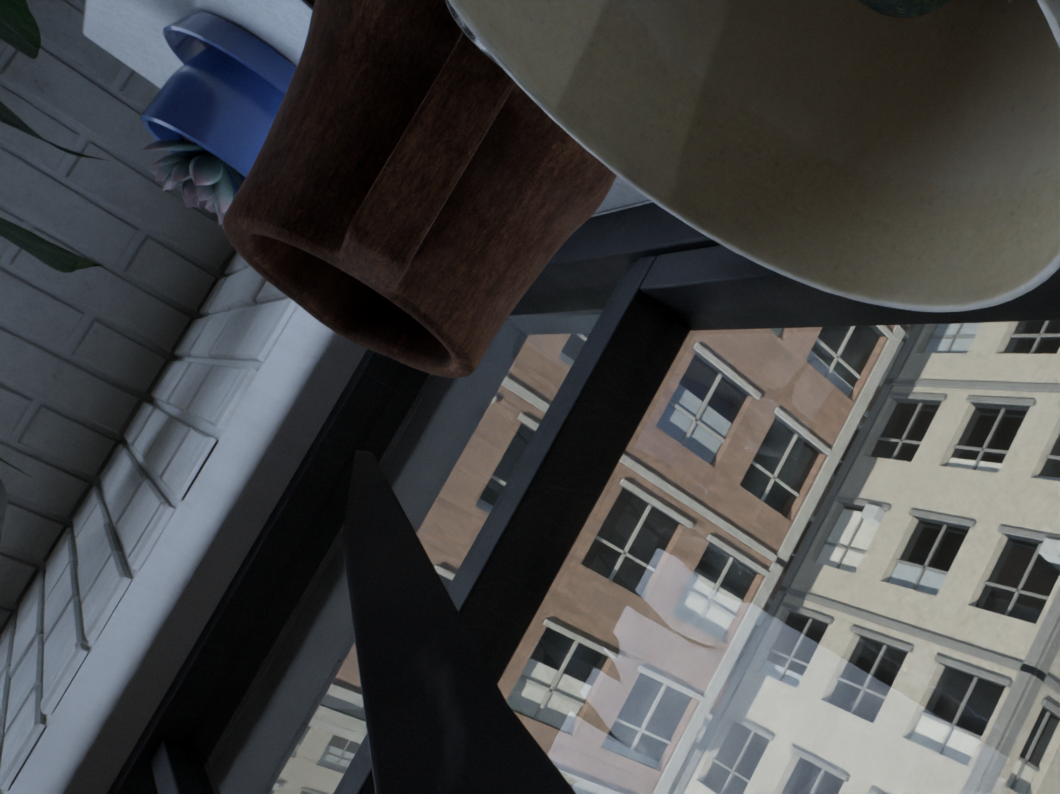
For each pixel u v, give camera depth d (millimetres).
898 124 307
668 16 297
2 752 973
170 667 930
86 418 1481
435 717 71
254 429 930
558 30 281
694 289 529
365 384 949
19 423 1440
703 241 533
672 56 302
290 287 433
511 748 71
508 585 562
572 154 403
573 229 444
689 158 311
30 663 1086
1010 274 265
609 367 571
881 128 309
